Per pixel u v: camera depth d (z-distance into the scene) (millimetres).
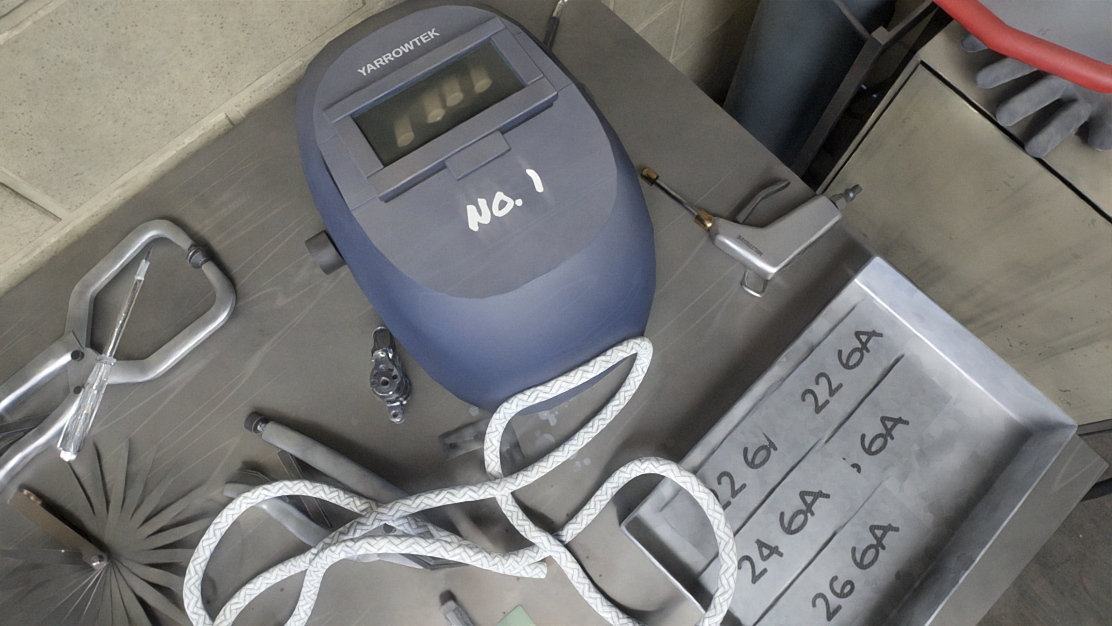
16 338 569
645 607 507
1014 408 540
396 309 435
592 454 540
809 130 1146
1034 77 712
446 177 426
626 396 542
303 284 582
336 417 549
